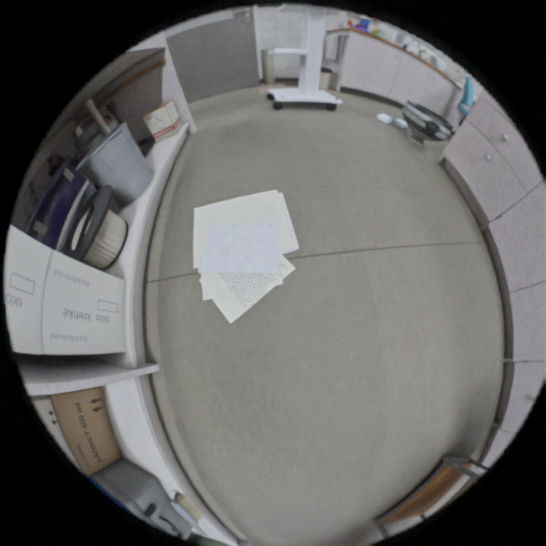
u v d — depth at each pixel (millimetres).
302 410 325
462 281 404
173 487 150
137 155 300
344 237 440
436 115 437
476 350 330
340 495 213
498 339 324
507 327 319
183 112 488
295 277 411
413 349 355
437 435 252
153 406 302
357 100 870
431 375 328
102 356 260
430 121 405
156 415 295
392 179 519
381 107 868
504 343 310
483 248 449
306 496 222
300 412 323
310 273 413
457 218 485
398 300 392
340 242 436
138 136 491
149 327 374
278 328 379
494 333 336
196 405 322
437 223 468
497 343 319
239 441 296
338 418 315
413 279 408
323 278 410
